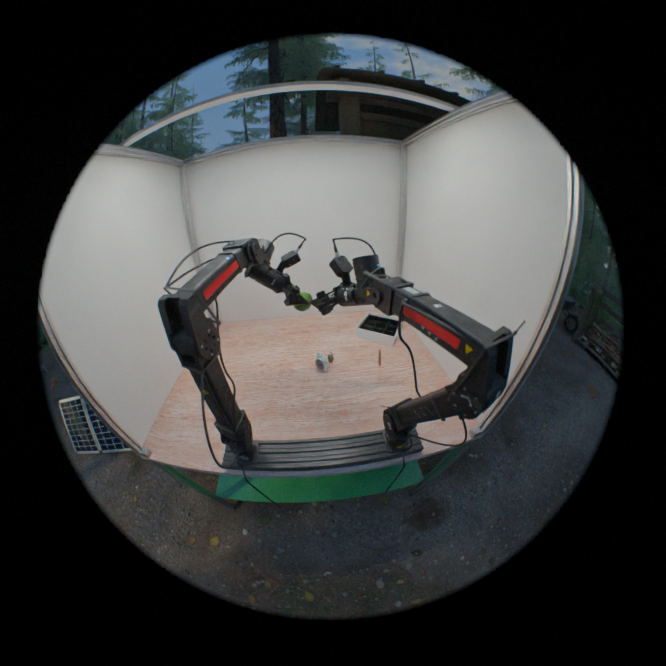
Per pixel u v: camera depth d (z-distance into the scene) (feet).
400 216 3.160
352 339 3.306
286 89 1.053
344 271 1.557
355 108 2.214
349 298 1.597
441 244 2.313
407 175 2.742
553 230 0.790
